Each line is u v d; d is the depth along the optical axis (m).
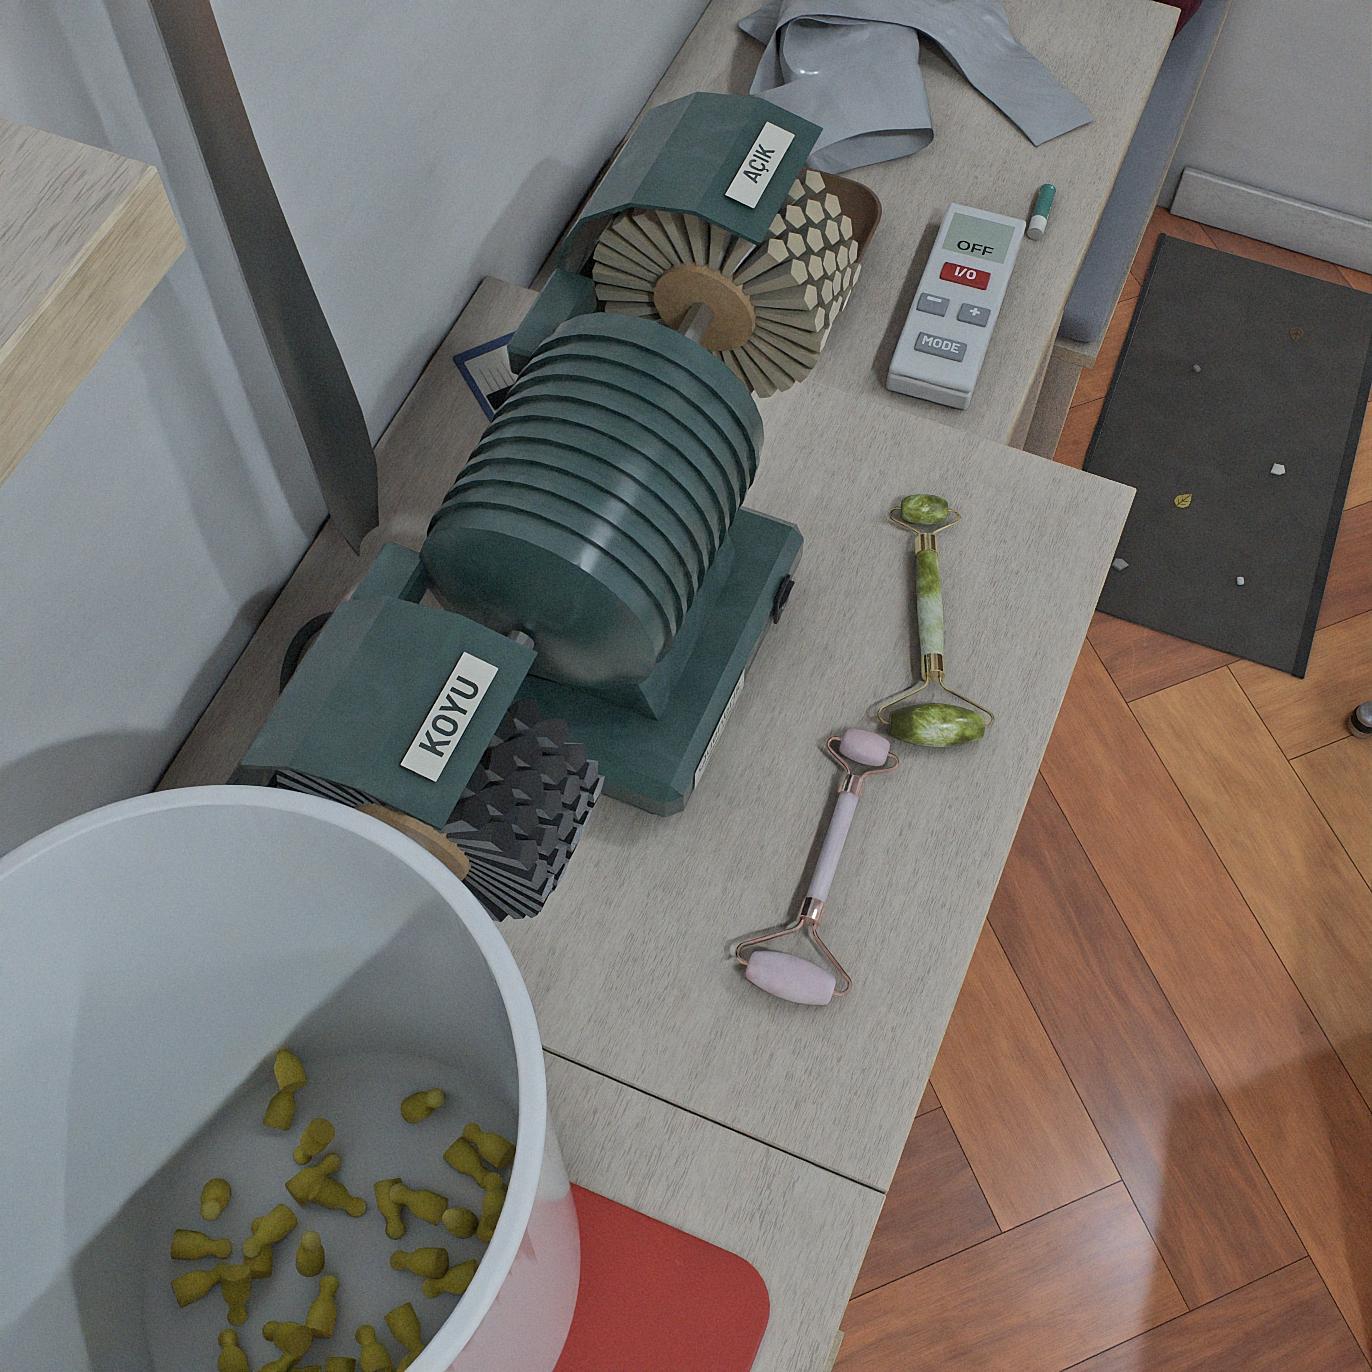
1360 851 1.706
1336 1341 1.468
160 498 0.692
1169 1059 1.597
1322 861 1.701
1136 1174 1.543
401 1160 0.679
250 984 0.598
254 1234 0.657
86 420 0.621
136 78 0.576
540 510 0.630
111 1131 0.597
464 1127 0.678
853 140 1.059
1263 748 1.766
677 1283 0.661
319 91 0.696
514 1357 0.511
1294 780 1.747
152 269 0.275
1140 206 1.540
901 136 1.062
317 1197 0.654
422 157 0.810
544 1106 0.427
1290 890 1.685
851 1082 0.705
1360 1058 1.597
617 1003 0.722
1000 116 1.084
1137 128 1.587
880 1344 1.468
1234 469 1.944
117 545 0.673
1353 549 1.894
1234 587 1.862
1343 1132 1.562
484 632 0.588
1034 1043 1.606
